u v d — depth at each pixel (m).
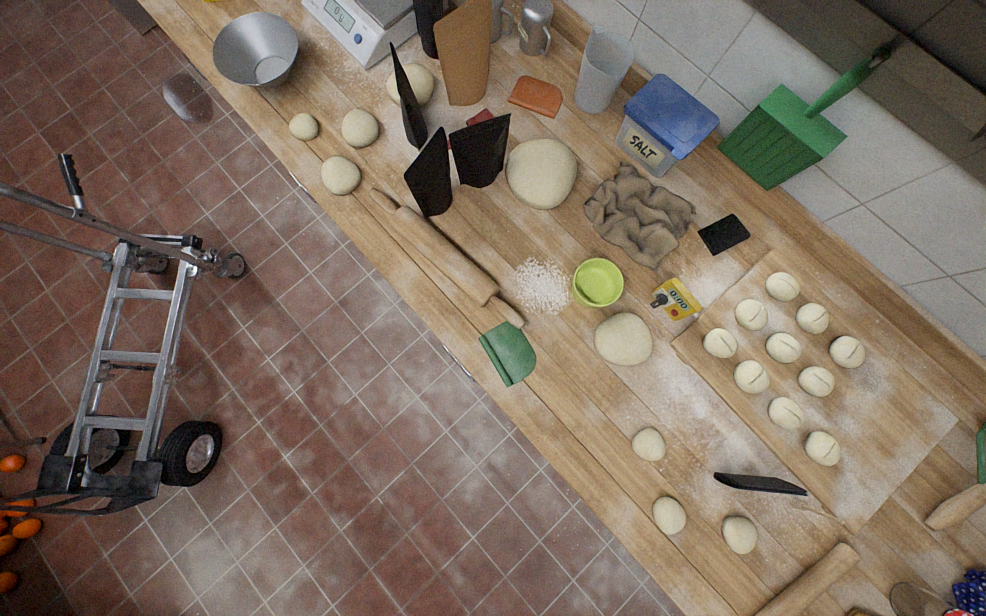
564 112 0.954
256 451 1.658
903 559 0.751
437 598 1.540
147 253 1.716
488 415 1.678
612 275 0.843
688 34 0.769
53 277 1.823
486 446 1.652
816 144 0.671
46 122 1.990
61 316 1.785
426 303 0.862
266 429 1.676
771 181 0.808
